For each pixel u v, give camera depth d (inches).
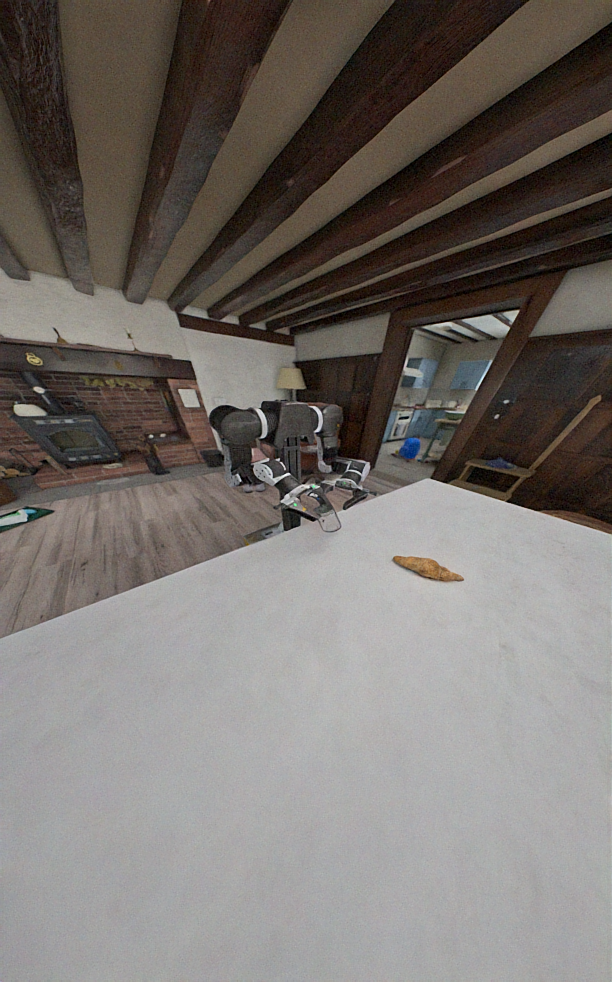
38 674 12.80
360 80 19.84
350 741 10.79
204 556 56.29
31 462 103.09
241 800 9.14
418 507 33.14
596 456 53.96
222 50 17.55
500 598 18.72
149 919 7.05
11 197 36.22
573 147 25.91
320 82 21.31
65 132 23.82
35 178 30.79
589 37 17.96
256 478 21.68
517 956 6.76
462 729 11.31
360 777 9.79
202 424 110.22
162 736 10.72
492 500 36.26
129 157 29.08
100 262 54.99
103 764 9.88
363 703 12.12
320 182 28.48
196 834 8.41
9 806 8.83
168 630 15.34
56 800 8.99
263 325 100.42
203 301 77.76
